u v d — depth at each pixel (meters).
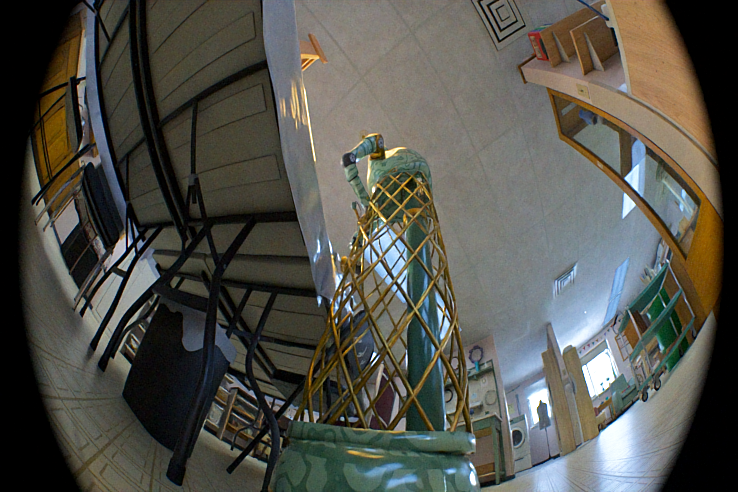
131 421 0.185
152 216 0.796
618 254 2.238
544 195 2.096
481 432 2.322
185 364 0.396
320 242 0.691
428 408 0.333
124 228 0.791
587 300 2.933
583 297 2.900
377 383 1.300
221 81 0.442
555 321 3.322
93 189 0.384
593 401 2.771
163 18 0.298
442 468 0.201
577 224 2.178
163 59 0.386
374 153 1.109
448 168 2.162
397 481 0.180
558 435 2.444
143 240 0.893
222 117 0.518
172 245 0.889
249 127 0.541
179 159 0.606
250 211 0.702
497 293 3.032
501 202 2.259
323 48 1.661
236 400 2.441
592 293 2.819
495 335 3.631
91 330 0.392
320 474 0.192
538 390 4.324
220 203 0.698
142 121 0.474
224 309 1.090
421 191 1.153
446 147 2.048
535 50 1.070
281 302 0.959
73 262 0.771
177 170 0.633
